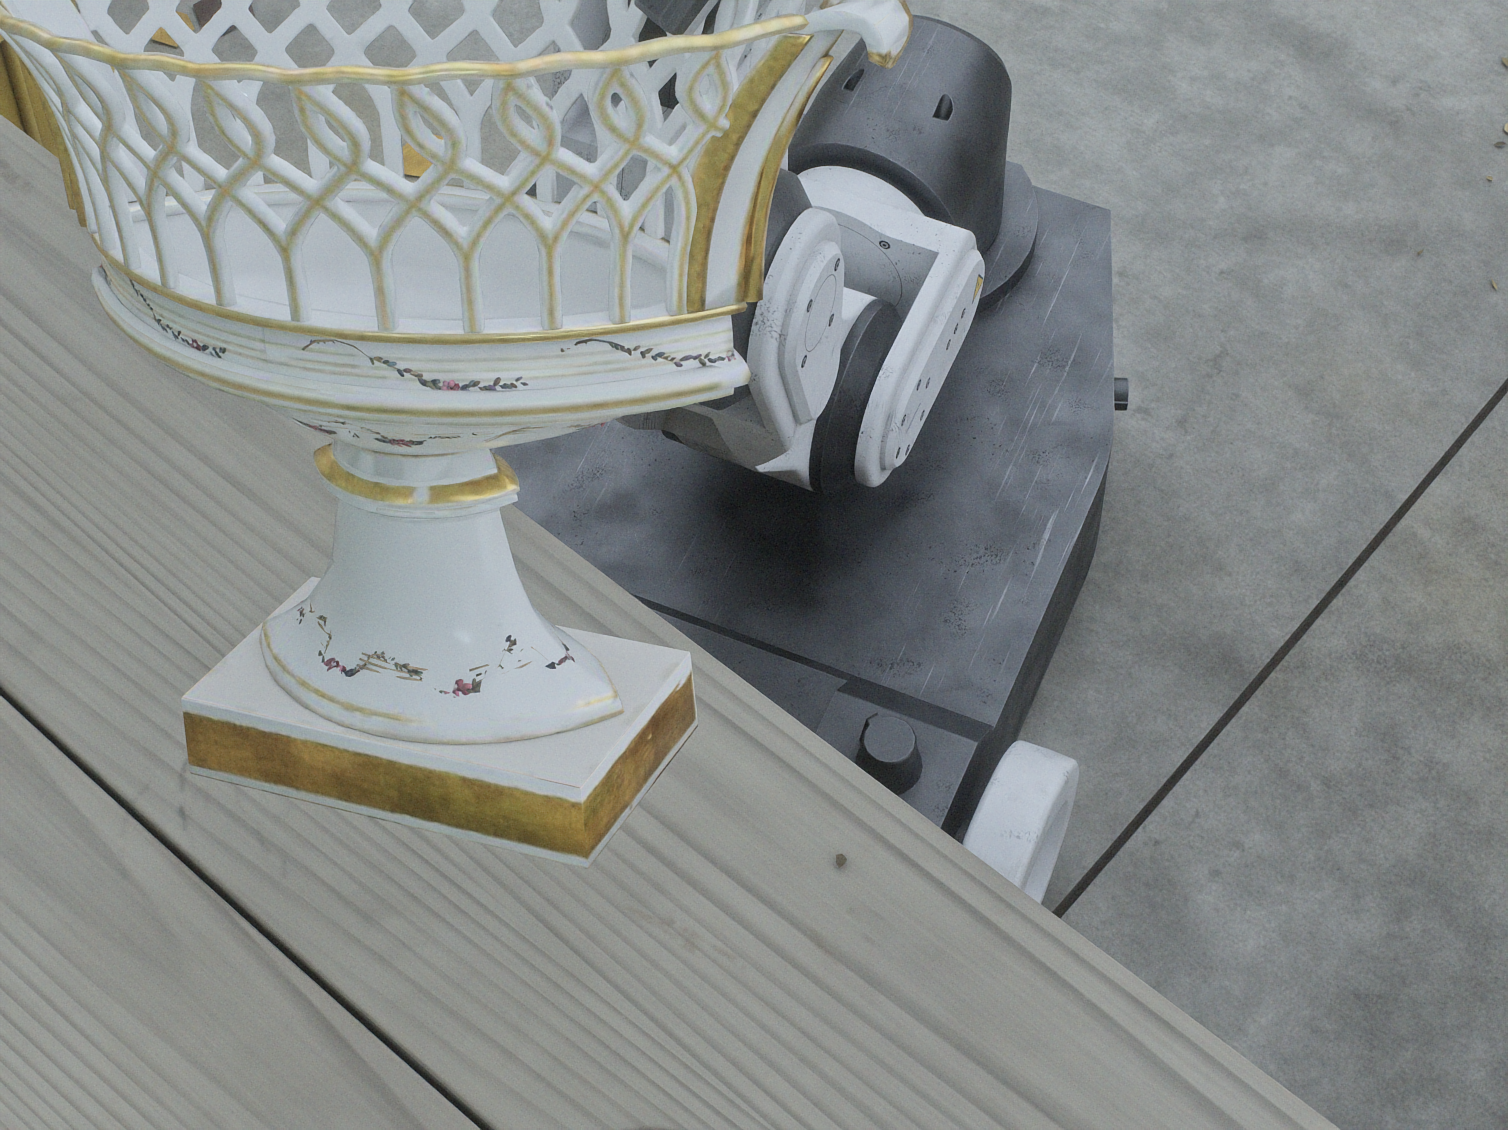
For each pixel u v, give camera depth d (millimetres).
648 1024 955
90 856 997
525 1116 936
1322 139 2302
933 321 1797
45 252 1163
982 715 1803
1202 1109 929
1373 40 2367
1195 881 1917
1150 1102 932
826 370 1522
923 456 1922
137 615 1057
